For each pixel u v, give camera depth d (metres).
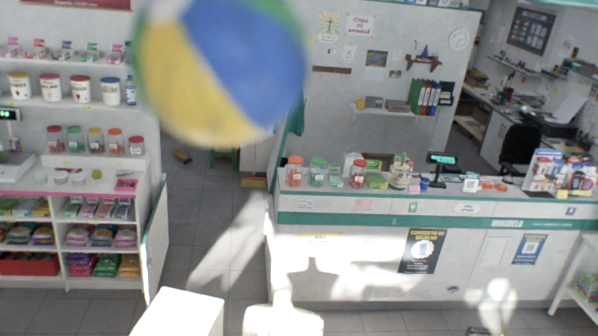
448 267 3.317
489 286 3.458
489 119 6.325
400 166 2.946
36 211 2.994
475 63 7.821
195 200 4.643
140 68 0.602
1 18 2.827
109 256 3.372
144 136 3.307
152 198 3.541
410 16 4.569
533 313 3.582
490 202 3.074
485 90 6.798
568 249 3.365
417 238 3.153
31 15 2.839
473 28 4.695
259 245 4.053
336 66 4.736
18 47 2.862
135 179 3.071
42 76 2.906
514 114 5.965
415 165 5.416
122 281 3.303
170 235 4.054
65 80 3.055
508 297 3.540
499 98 6.442
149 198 3.417
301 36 0.650
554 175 3.103
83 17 2.879
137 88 0.639
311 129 5.048
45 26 2.879
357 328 3.259
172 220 4.272
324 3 4.422
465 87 6.981
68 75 3.041
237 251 3.941
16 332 2.914
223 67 0.566
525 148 4.906
